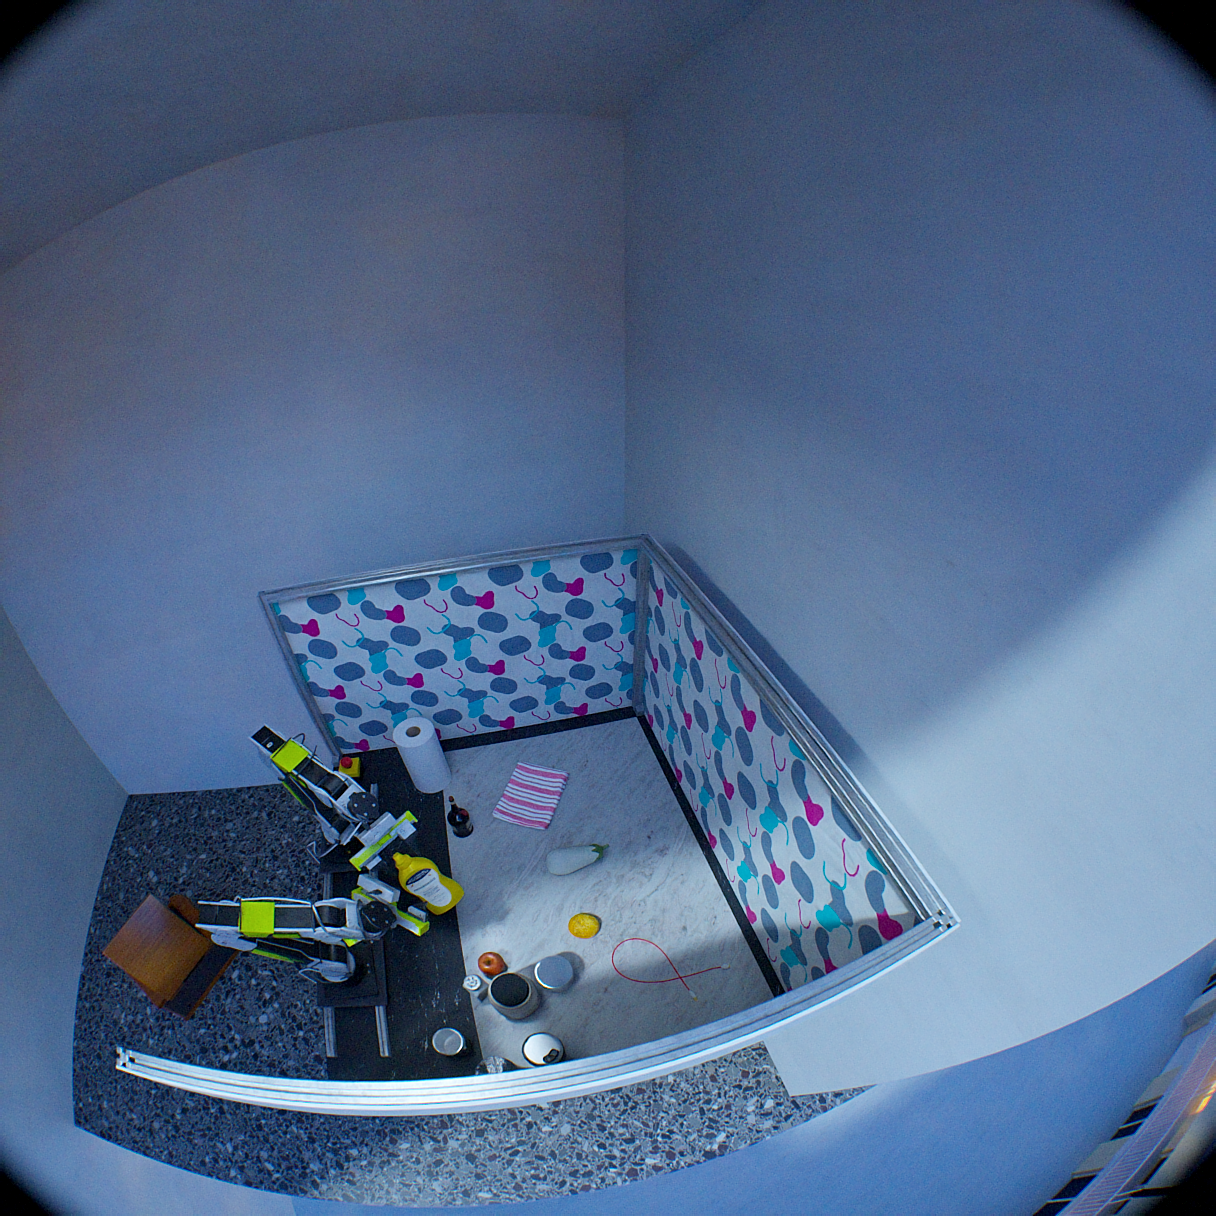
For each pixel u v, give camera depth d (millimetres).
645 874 1225
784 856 899
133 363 1066
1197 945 161
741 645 966
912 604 648
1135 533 300
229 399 1278
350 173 989
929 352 506
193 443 1307
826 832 753
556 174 1164
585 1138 978
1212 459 193
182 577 1539
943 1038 522
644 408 1525
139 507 1338
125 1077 705
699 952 1024
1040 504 412
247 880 1733
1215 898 162
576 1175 849
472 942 1048
